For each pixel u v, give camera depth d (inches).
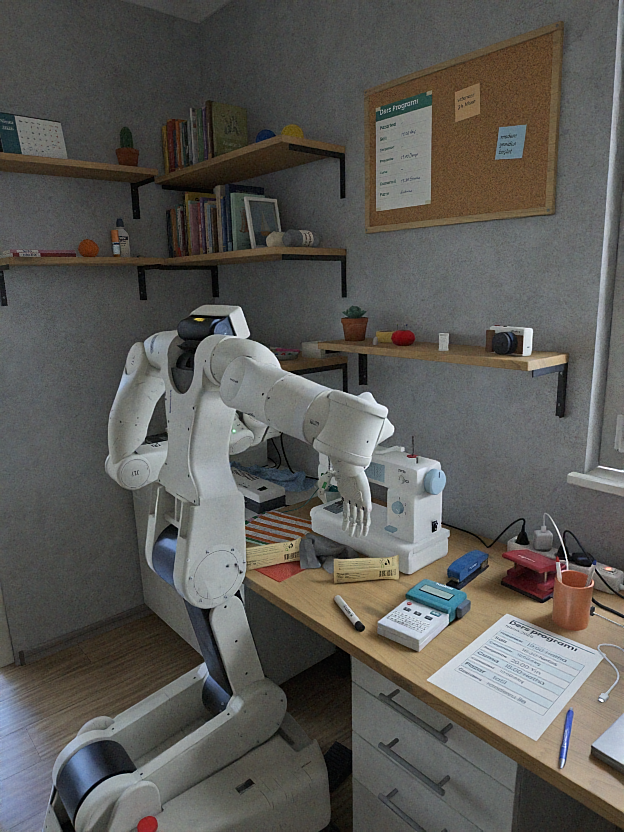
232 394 38.81
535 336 56.71
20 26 74.48
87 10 79.57
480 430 63.46
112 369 90.55
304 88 75.27
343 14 68.14
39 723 75.61
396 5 62.27
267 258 78.06
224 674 51.59
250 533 65.03
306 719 75.85
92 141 83.04
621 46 47.29
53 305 83.15
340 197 72.48
